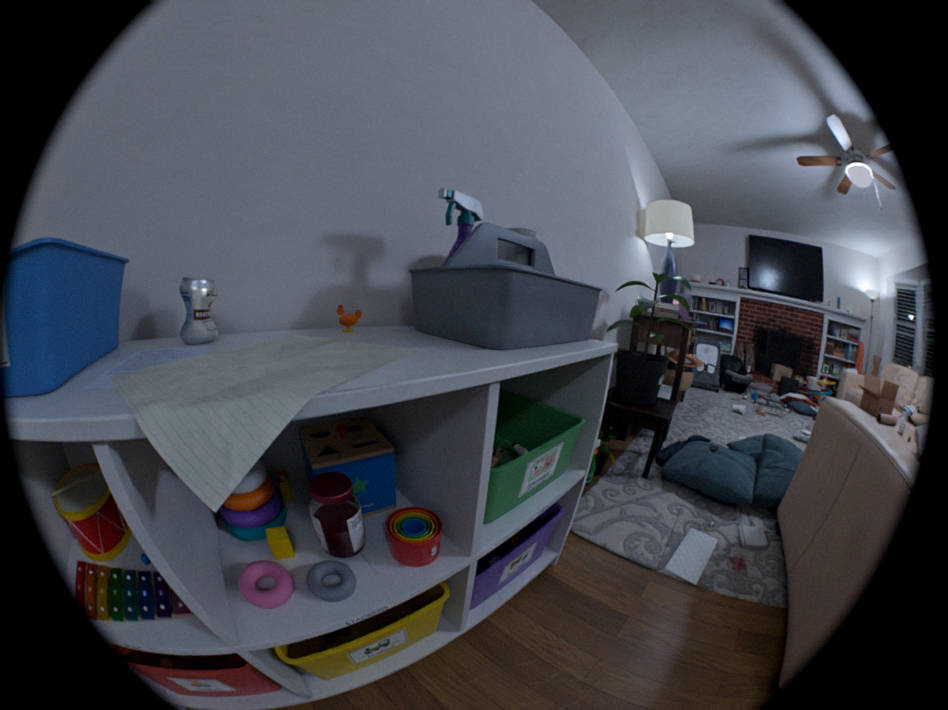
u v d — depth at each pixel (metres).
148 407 0.101
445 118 0.605
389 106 0.500
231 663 0.143
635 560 0.651
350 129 0.462
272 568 0.250
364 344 0.369
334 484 0.339
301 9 0.248
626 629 0.410
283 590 0.223
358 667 0.278
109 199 0.157
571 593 0.577
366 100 0.461
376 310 0.600
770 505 0.615
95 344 0.128
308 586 0.248
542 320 0.447
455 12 0.501
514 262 0.554
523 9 0.673
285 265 0.452
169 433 0.104
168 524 0.131
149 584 0.101
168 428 0.104
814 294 1.943
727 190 2.114
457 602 0.413
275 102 0.337
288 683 0.149
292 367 0.237
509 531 0.431
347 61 0.393
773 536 0.492
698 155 1.750
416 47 0.481
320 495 0.310
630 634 0.390
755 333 2.780
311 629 0.193
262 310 0.437
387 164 0.541
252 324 0.428
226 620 0.135
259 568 0.241
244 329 0.418
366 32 0.383
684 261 3.771
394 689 0.276
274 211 0.413
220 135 0.289
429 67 0.527
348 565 0.319
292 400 0.167
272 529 0.306
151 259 0.265
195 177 0.286
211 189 0.316
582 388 0.635
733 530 0.633
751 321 2.819
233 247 0.376
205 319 0.286
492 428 0.338
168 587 0.126
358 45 0.389
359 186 0.514
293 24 0.263
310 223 0.466
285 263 0.451
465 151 0.671
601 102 1.221
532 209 0.898
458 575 0.399
